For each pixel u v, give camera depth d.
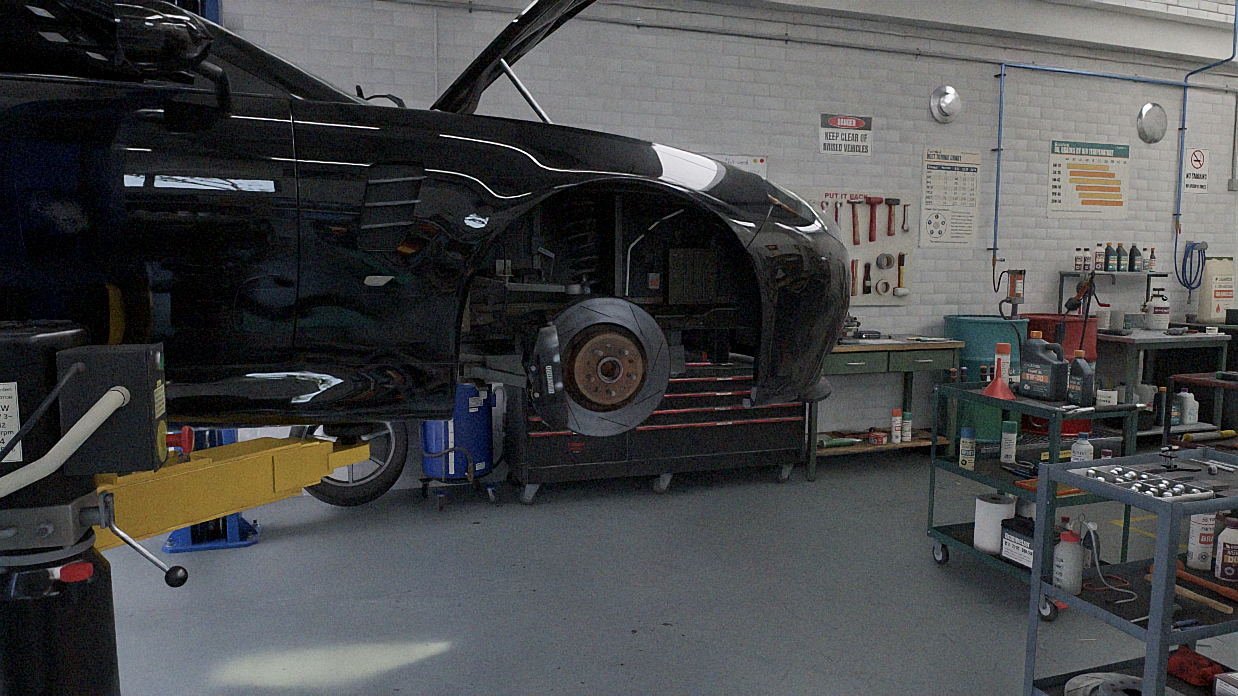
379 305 1.851
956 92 6.187
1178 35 6.831
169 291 1.730
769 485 5.363
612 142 1.993
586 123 5.358
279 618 3.335
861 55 5.930
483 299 2.395
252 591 3.601
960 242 6.349
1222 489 2.227
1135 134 6.803
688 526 4.537
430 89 5.036
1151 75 6.799
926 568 3.925
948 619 3.364
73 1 1.823
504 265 2.209
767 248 2.092
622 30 5.369
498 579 3.772
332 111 1.798
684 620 3.356
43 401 1.021
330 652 3.053
